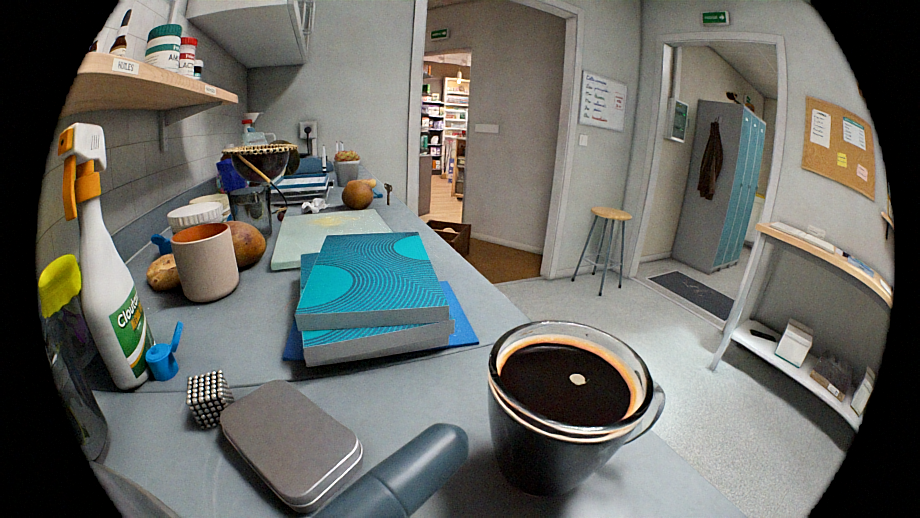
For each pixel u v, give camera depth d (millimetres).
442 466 98
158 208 516
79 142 100
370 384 239
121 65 157
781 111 1244
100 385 152
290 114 1442
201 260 294
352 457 158
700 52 2451
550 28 2385
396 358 273
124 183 379
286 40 930
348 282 294
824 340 1104
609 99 2188
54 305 111
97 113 246
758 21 1150
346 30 1385
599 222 2606
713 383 1395
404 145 1756
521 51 2591
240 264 396
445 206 4784
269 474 133
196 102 501
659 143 2260
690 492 143
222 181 736
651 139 2258
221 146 981
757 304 1555
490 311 358
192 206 428
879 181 588
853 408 618
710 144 2521
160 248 423
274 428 163
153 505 57
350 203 713
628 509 142
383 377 249
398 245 393
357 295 272
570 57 1979
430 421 210
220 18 583
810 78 958
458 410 222
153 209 497
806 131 1109
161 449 134
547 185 2876
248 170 556
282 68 1332
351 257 350
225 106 985
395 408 219
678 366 1557
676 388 1393
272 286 372
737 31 1340
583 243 2613
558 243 2477
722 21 1389
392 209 765
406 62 1579
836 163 951
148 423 148
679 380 1448
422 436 107
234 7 551
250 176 570
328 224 573
